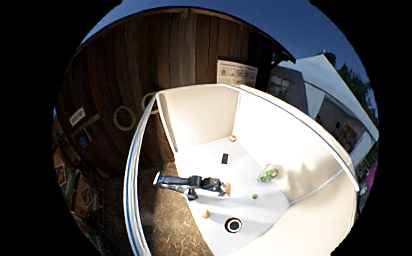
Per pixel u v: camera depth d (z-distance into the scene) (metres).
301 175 0.530
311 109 1.645
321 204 0.193
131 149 0.161
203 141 1.247
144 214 0.961
